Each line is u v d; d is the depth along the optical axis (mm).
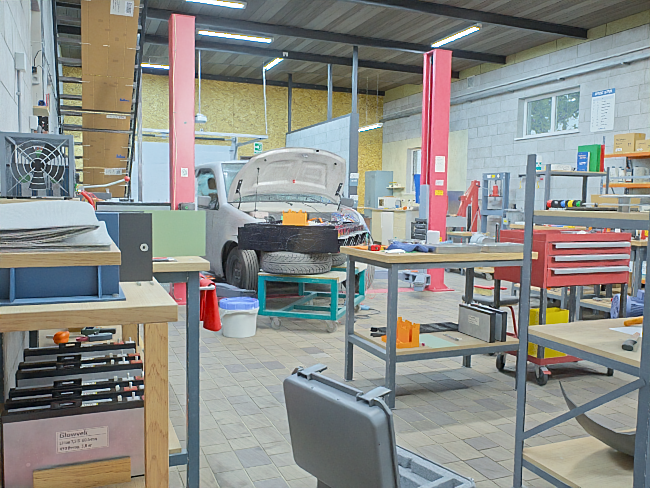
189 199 5949
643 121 8069
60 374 1479
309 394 1908
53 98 7348
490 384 3504
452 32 9198
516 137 10413
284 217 4874
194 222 2162
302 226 4686
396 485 1733
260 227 4731
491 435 2737
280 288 7109
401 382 3512
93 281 1236
